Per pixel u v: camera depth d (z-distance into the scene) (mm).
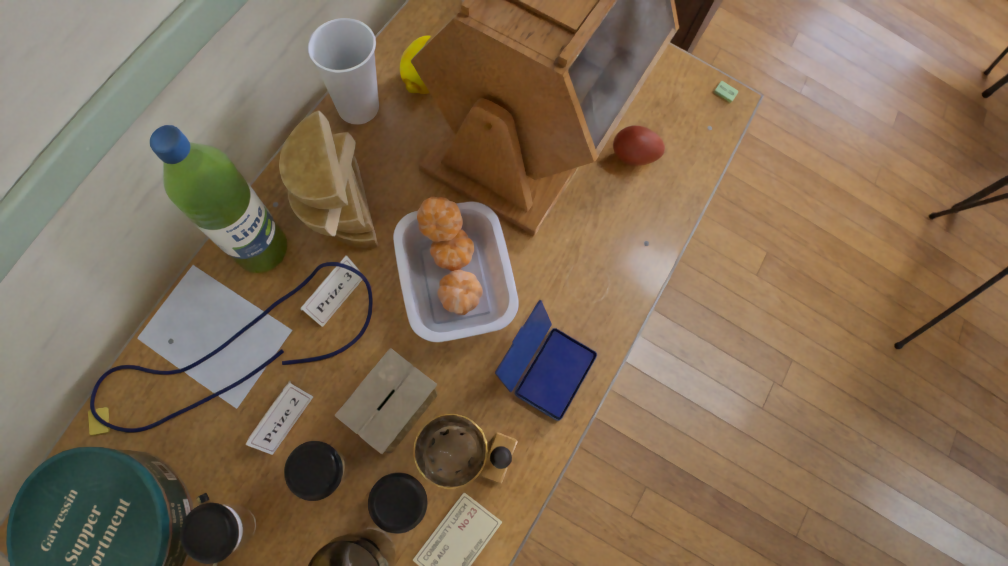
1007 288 1660
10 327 582
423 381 671
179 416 724
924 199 1722
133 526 606
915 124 1802
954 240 1690
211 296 770
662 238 842
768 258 1620
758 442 1473
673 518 1406
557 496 1402
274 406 687
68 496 608
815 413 1505
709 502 1422
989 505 1466
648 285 820
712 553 1388
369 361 762
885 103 1815
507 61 594
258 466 715
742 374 1520
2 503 698
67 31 469
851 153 1745
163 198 712
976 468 1493
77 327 684
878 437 1499
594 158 667
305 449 624
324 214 693
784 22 1875
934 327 1602
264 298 775
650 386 1494
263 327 764
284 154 700
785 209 1669
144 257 737
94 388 719
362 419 654
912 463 1485
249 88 749
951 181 1752
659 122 897
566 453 748
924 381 1553
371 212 820
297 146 699
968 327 1611
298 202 705
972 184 1757
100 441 707
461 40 603
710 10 1201
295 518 702
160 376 736
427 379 672
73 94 511
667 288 1572
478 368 770
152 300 801
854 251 1649
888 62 1868
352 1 848
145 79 562
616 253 830
